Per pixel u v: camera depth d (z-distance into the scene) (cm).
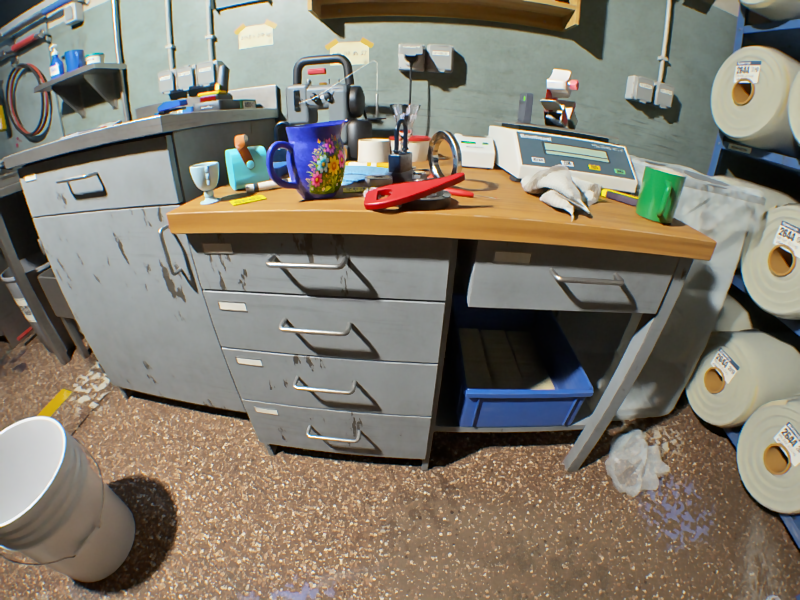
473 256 54.8
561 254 51.3
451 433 101.6
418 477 87.7
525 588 59.1
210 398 92.3
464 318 116.0
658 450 88.9
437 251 52.6
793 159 57.8
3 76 83.8
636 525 68.5
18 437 48.7
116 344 84.5
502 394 72.8
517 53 88.2
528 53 87.8
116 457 81.2
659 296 54.0
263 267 55.9
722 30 71.1
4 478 43.4
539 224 46.6
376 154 78.3
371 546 69.8
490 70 91.9
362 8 83.0
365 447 81.6
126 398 102.8
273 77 95.8
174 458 85.5
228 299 59.9
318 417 76.2
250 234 52.7
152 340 81.7
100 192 59.3
